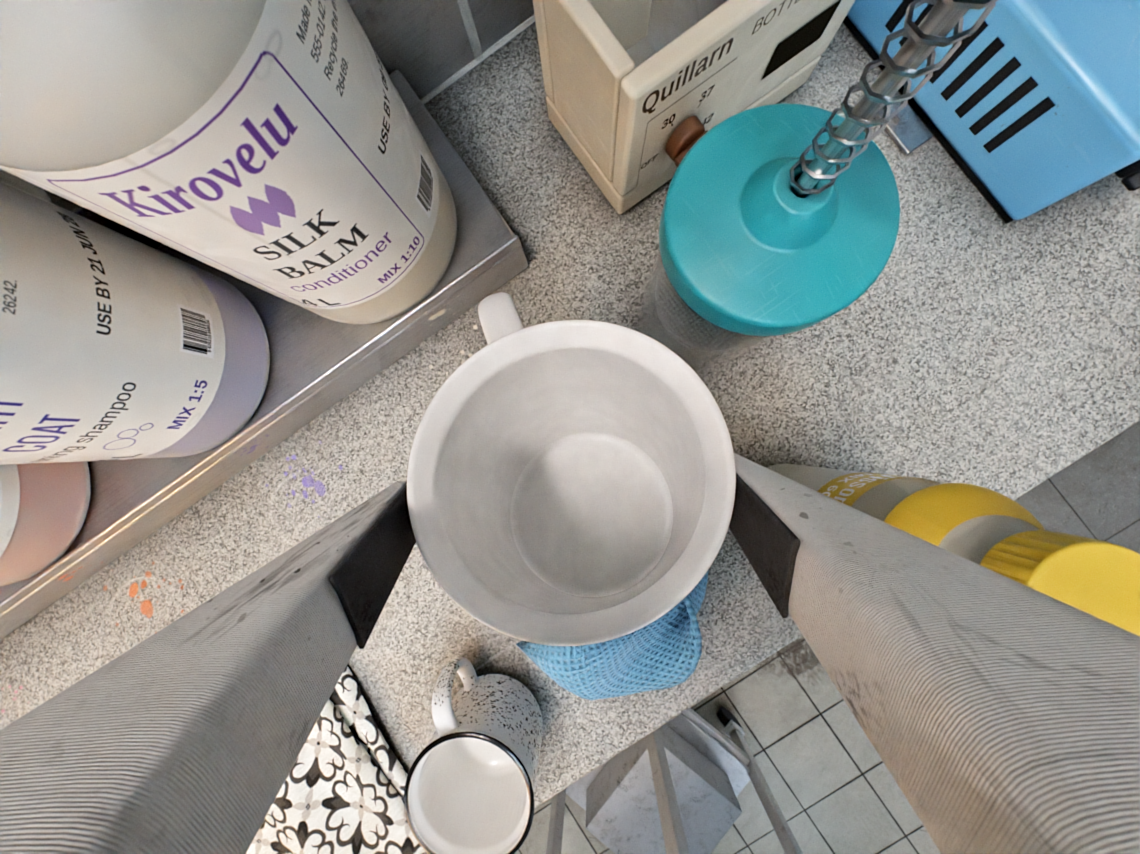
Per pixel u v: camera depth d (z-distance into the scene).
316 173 0.178
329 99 0.167
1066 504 1.140
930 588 0.054
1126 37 0.246
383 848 0.330
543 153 0.357
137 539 0.363
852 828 1.152
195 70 0.216
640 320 0.346
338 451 0.362
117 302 0.219
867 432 0.329
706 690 0.332
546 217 0.355
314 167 0.176
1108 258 0.321
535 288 0.354
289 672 0.060
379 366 0.349
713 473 0.095
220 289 0.301
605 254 0.350
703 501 0.096
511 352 0.116
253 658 0.056
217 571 0.366
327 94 0.166
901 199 0.334
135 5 0.239
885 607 0.053
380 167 0.207
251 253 0.198
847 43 0.341
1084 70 0.248
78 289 0.203
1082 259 0.322
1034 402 0.321
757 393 0.337
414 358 0.359
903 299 0.331
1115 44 0.246
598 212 0.352
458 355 0.357
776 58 0.276
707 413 0.098
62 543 0.323
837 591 0.059
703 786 0.880
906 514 0.170
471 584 0.094
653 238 0.347
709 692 0.332
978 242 0.328
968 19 0.274
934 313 0.329
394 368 0.360
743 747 1.032
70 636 0.374
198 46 0.216
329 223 0.202
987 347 0.325
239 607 0.064
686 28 0.281
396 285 0.279
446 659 0.348
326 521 0.360
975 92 0.292
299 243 0.202
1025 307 0.324
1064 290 0.322
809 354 0.335
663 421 0.130
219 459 0.326
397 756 0.348
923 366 0.328
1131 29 0.246
